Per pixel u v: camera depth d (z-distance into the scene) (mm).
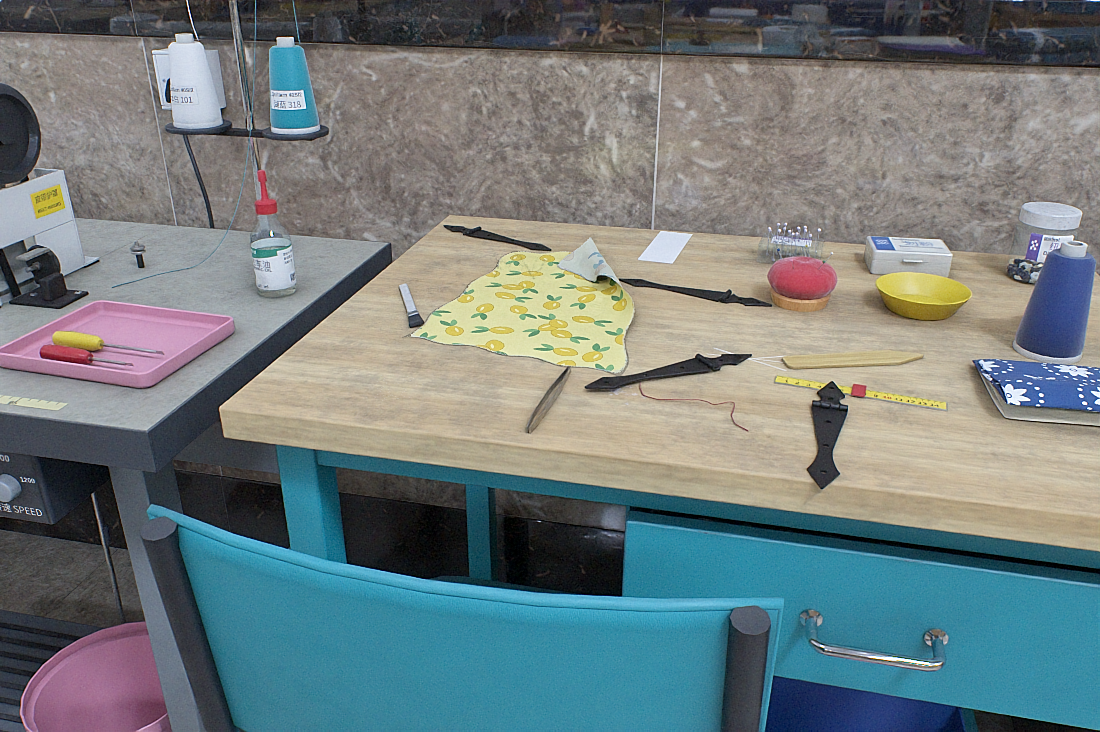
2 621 1527
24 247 1132
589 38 1239
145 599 1003
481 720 560
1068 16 1104
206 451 1376
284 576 540
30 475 872
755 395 821
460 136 1348
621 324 959
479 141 1345
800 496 703
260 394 817
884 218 1261
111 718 1307
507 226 1287
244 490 1734
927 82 1177
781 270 998
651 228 1342
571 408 796
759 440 748
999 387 792
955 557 730
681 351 906
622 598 504
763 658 496
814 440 748
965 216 1236
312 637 560
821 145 1239
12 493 873
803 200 1276
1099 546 664
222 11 1339
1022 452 733
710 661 513
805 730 1332
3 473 879
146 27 1377
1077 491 682
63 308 1052
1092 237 1212
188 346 915
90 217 1556
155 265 1189
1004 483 692
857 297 1043
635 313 996
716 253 1184
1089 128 1158
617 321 970
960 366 878
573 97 1287
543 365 875
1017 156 1191
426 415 783
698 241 1229
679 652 509
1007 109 1170
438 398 812
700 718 540
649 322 973
